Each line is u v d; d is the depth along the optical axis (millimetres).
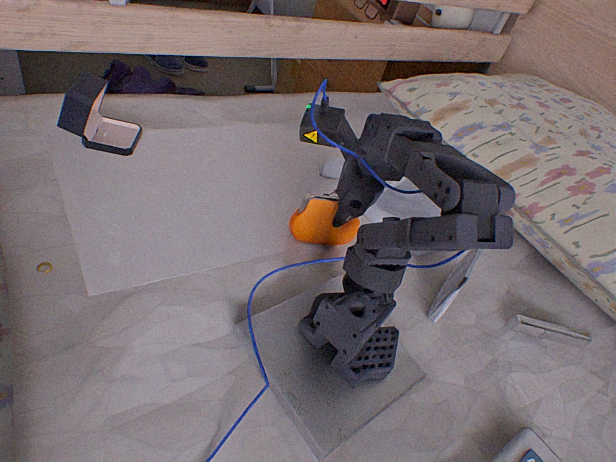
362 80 1243
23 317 421
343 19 1265
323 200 548
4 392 333
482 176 344
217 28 773
